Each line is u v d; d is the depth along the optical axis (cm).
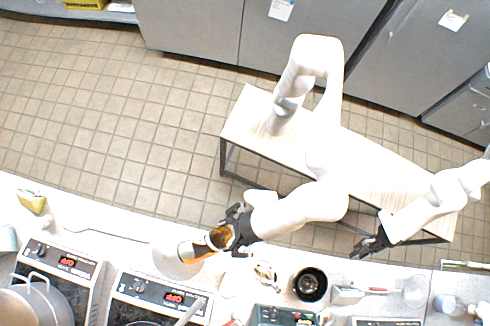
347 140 133.0
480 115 178.0
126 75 209.8
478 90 154.5
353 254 78.8
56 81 202.5
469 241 207.2
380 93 196.4
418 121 229.0
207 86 214.2
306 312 91.5
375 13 129.9
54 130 192.6
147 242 96.2
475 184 59.3
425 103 190.9
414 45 142.1
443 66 149.0
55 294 75.3
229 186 197.3
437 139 227.2
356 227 186.1
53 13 192.1
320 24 148.9
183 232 98.9
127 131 198.9
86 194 184.8
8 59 202.8
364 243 72.9
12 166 181.5
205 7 152.8
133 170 192.6
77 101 200.3
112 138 196.6
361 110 224.0
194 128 204.8
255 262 98.0
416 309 101.2
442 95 175.4
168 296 87.0
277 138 129.3
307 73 60.3
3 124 188.5
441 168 220.5
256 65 200.0
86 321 79.2
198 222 189.1
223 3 147.7
